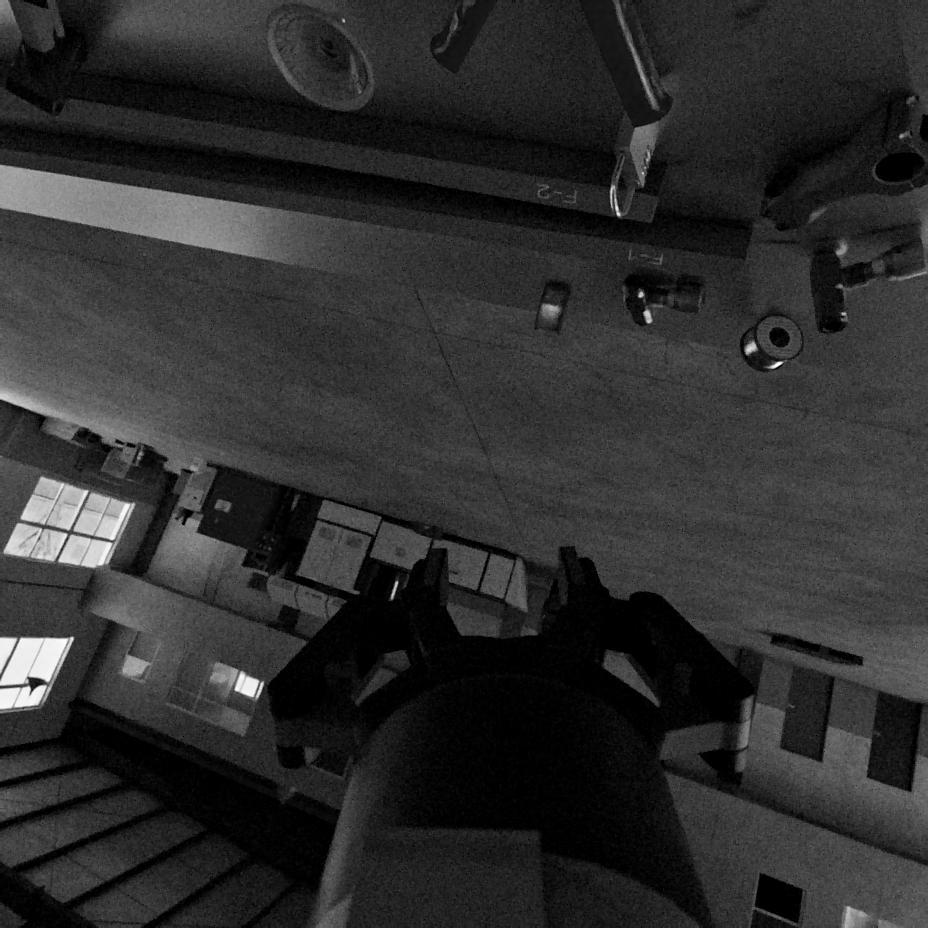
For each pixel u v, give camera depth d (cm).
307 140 64.9
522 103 56.6
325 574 1154.7
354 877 9.6
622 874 8.9
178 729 1753.8
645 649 20.6
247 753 1702.3
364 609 20.8
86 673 1850.2
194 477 1278.9
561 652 16.7
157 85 69.7
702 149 55.2
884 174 48.5
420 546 1144.9
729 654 1578.4
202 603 1693.1
